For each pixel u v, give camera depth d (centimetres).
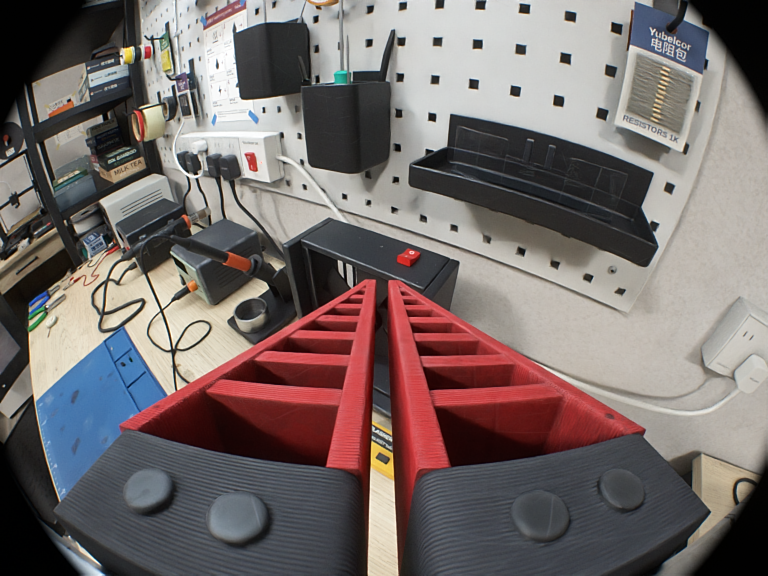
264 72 25.4
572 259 26.9
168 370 36.5
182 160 49.7
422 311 6.8
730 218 15.4
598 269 25.7
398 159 31.8
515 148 24.1
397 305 6.9
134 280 52.7
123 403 30.6
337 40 26.2
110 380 33.0
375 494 26.8
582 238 17.7
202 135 45.0
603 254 24.6
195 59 38.7
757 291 15.4
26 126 29.9
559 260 27.8
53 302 43.9
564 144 21.3
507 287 35.6
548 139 21.8
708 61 9.3
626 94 14.4
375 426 31.3
